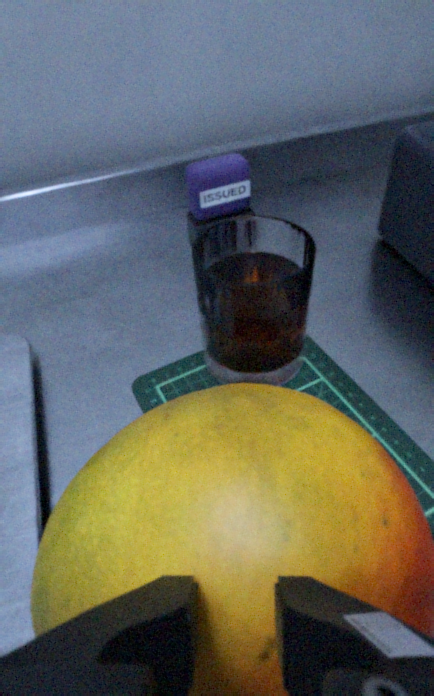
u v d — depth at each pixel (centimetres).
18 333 35.9
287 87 46.3
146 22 38.9
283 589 10.8
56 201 43.5
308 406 15.7
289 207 46.4
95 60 39.7
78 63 39.4
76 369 32.7
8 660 7.7
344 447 14.3
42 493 26.1
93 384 31.6
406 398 28.8
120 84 41.6
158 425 15.9
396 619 9.1
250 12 40.8
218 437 14.3
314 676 9.1
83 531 14.2
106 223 46.7
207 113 45.7
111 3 37.4
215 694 12.3
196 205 37.6
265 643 11.9
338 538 12.5
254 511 12.7
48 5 36.4
